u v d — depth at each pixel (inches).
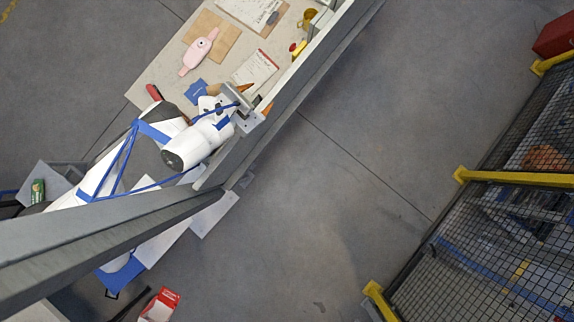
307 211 80.72
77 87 82.55
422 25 83.51
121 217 17.97
